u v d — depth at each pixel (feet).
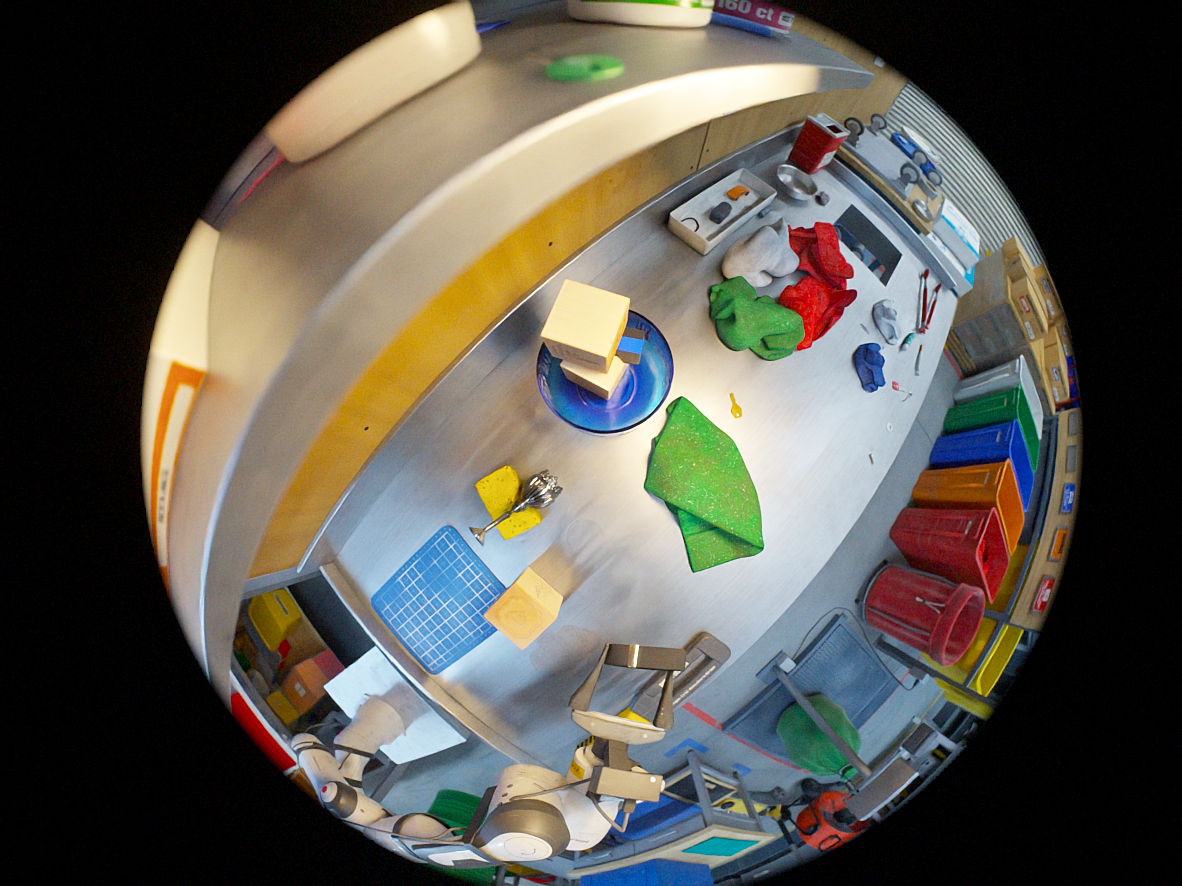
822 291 1.680
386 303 0.197
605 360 1.240
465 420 1.799
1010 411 2.798
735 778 3.767
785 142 1.923
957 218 3.261
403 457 1.690
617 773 0.670
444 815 2.927
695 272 1.901
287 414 0.176
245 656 3.291
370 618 1.622
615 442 1.788
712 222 1.939
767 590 1.700
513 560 1.719
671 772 3.994
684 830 2.310
